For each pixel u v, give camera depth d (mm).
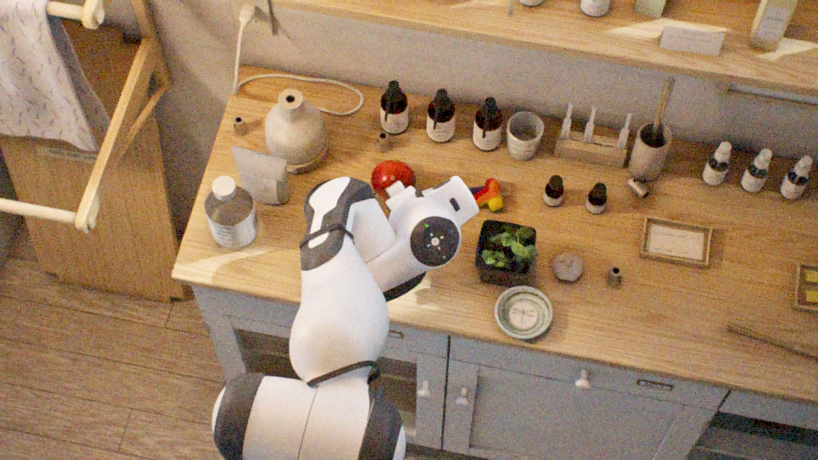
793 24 1894
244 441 1421
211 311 2358
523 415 2515
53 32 2201
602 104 2289
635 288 2193
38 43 2145
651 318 2167
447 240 1735
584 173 2298
